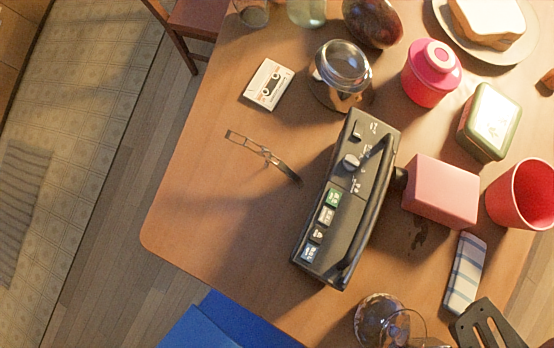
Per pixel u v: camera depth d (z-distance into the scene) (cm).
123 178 138.7
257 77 41.3
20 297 190.0
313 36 32.6
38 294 179.7
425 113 21.7
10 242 191.8
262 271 46.7
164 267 129.4
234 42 43.2
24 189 180.8
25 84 176.5
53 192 167.1
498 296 15.2
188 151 53.4
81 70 147.9
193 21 69.3
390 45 20.3
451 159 19.9
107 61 136.8
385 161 20.7
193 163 53.0
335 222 28.7
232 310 110.2
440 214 20.9
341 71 28.2
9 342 200.4
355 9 20.3
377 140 22.9
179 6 70.8
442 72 13.6
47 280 174.3
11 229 190.5
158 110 123.4
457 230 21.2
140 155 131.9
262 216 45.9
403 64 21.8
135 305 139.8
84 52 145.3
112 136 140.2
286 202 42.9
